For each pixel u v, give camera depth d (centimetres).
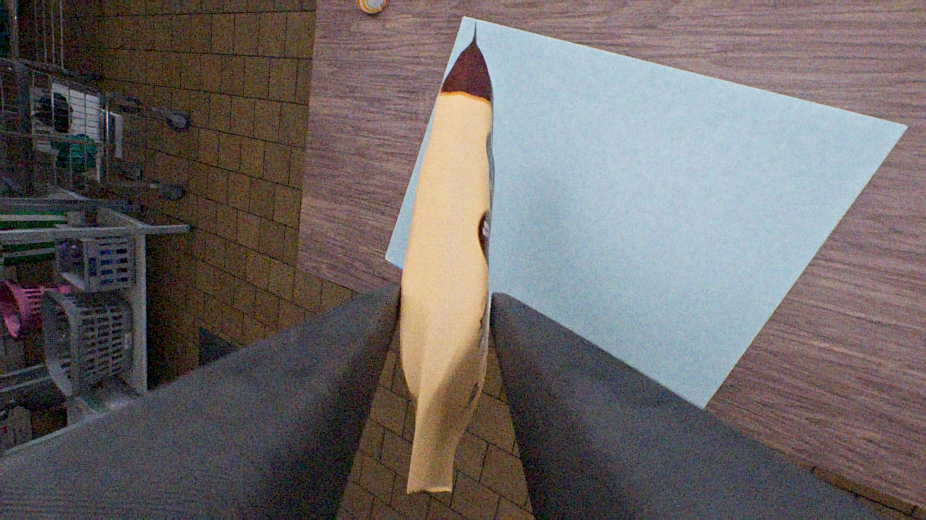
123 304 217.8
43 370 238.0
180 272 237.0
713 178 24.4
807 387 35.3
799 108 22.0
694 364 26.2
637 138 26.2
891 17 30.0
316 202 62.8
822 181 22.0
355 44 55.1
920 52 29.5
